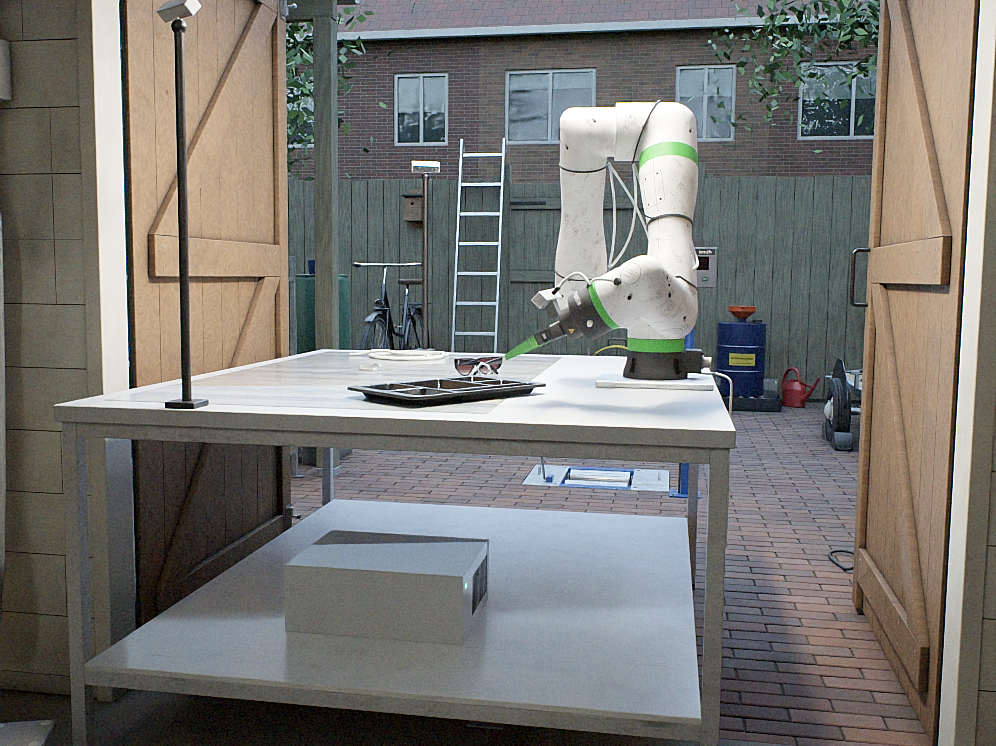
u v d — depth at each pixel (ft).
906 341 7.867
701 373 7.743
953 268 6.520
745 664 8.216
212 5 8.643
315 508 13.533
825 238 25.115
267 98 9.908
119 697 7.446
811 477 16.003
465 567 6.761
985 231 5.930
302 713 7.206
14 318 7.221
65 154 7.021
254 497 9.840
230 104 8.907
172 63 7.963
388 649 6.523
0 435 7.019
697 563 11.112
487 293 26.870
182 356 5.981
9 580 7.440
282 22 10.075
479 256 26.816
